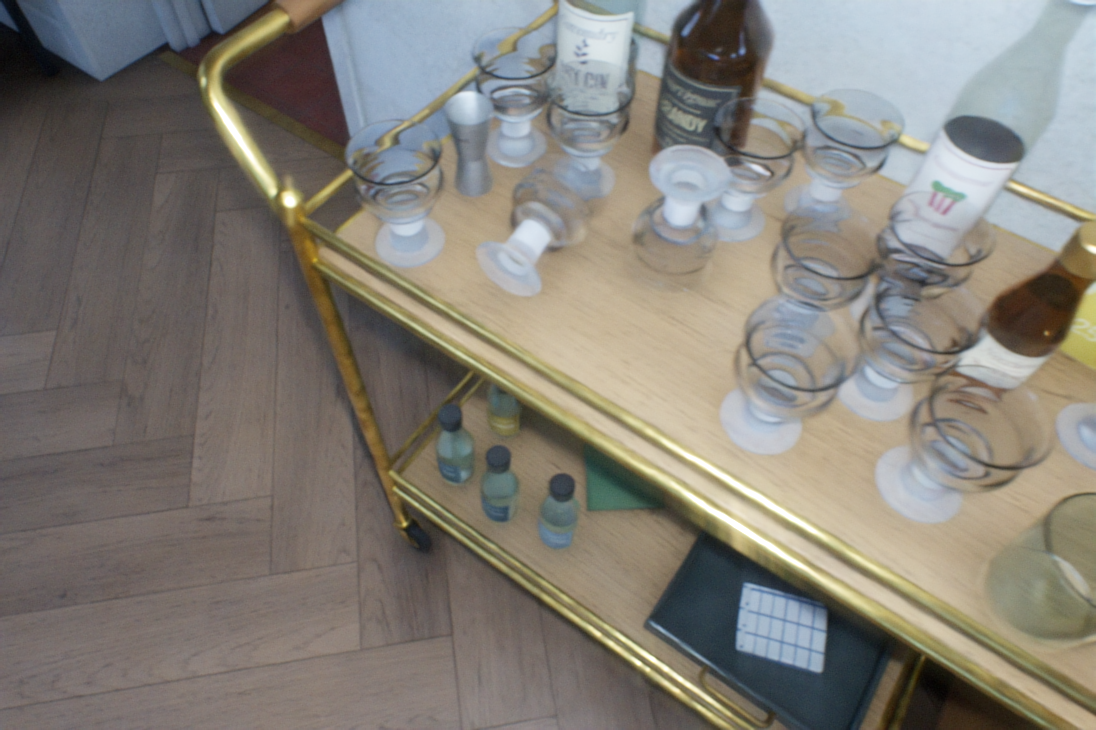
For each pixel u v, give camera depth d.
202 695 1.118
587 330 0.632
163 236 1.611
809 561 0.529
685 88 0.653
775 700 0.924
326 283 0.701
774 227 0.701
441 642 1.166
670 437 0.523
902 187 0.736
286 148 1.769
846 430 0.584
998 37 0.653
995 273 0.675
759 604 0.975
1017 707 0.481
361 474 1.318
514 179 0.729
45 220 1.630
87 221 1.631
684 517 1.058
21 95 1.854
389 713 1.110
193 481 1.304
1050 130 0.680
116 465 1.318
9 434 1.347
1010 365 0.551
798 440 0.579
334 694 1.122
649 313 0.643
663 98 0.687
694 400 0.596
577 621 0.979
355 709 1.112
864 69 0.742
